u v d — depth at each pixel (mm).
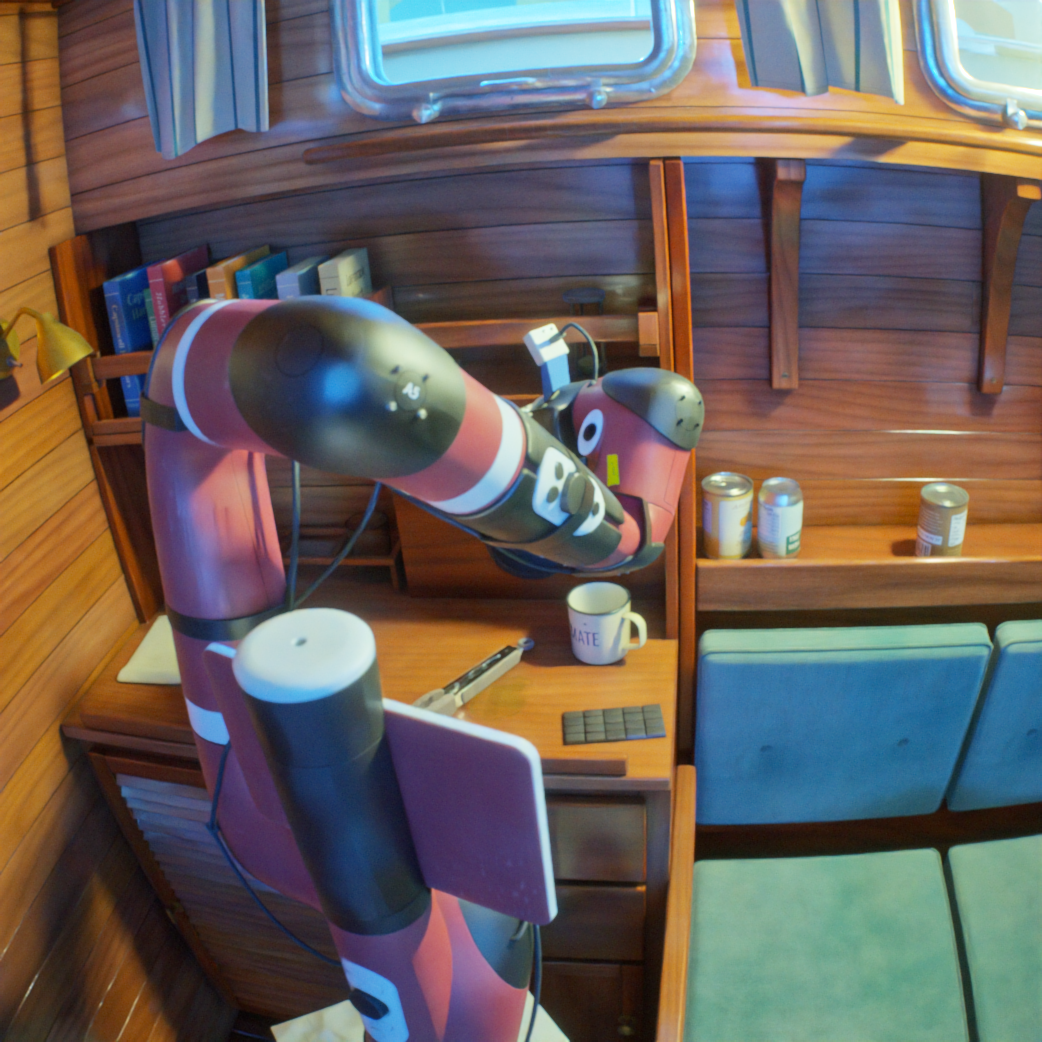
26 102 1030
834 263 1255
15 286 1088
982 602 1238
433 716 505
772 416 1381
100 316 1293
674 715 1158
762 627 1347
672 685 1210
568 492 675
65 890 1144
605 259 1309
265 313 530
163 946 1399
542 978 1300
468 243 1326
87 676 1287
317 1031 858
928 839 1514
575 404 935
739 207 1241
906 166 1164
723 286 1300
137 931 1325
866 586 1256
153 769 1199
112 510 1353
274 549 685
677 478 866
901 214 1200
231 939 1393
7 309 1075
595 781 1065
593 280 1327
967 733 1355
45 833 1123
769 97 1014
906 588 1247
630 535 801
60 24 1053
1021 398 1293
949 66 924
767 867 1425
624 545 796
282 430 515
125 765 1209
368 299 1240
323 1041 845
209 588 640
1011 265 1151
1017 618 1275
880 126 954
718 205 1245
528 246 1316
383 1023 595
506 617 1397
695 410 863
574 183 1261
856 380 1333
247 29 960
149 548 1465
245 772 627
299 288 1237
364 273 1319
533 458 637
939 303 1252
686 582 1295
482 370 1360
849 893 1339
